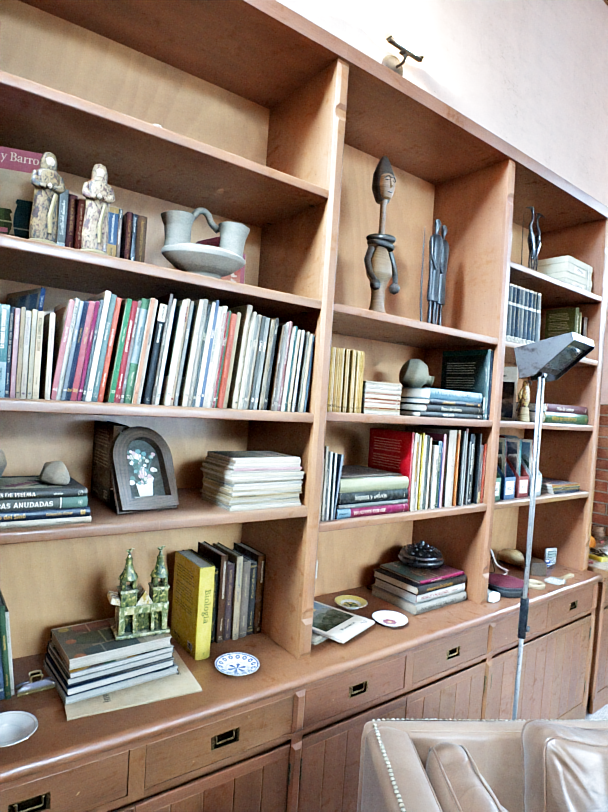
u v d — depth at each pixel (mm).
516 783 1269
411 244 2301
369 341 2175
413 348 2337
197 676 1410
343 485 1639
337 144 1527
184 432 1702
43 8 1381
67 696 1226
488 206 2142
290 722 1454
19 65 1365
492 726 1310
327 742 1542
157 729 1191
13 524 1090
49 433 1458
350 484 1656
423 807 1019
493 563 2666
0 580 1397
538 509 2826
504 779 1269
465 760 1155
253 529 1785
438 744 1208
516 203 2512
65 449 1485
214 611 1613
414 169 2233
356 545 2183
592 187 3310
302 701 1466
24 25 1365
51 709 1210
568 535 2686
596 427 2604
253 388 1433
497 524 2800
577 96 3158
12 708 1199
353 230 2096
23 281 1382
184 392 1318
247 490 1437
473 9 2515
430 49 2151
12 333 1081
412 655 1753
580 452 2659
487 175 2152
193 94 1664
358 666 1570
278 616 1640
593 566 2704
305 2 1917
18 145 1295
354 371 1654
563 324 2630
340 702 1566
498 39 2647
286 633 1601
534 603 2173
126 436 1349
